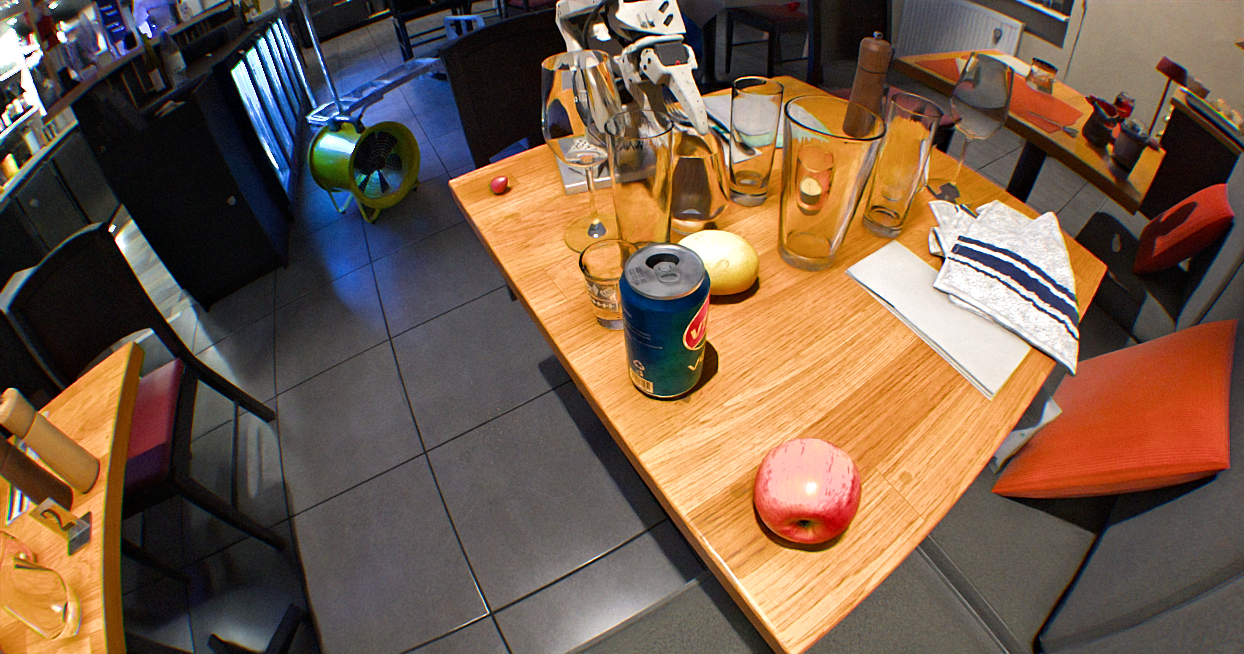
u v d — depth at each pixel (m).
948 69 0.974
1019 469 0.546
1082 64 1.723
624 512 1.075
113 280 0.706
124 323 0.777
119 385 0.436
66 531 0.268
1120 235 0.965
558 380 1.335
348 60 4.225
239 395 1.101
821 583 0.289
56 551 0.262
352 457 1.190
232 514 0.841
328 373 1.392
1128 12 1.278
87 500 0.317
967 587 0.508
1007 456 0.553
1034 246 0.420
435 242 1.798
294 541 1.017
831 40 1.456
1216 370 0.313
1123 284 0.839
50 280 0.601
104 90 0.957
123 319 0.771
